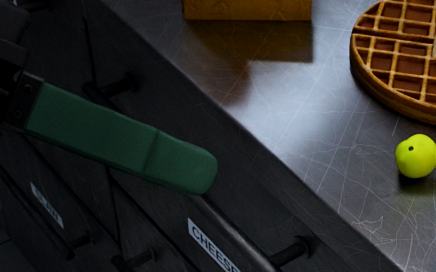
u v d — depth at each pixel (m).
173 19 0.790
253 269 0.854
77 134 0.463
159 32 0.775
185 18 0.791
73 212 1.218
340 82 0.751
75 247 1.193
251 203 0.797
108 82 0.928
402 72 0.748
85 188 1.134
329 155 0.689
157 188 0.949
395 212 0.654
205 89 0.728
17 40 0.474
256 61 0.760
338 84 0.749
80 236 1.241
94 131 0.466
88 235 1.199
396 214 0.653
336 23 0.808
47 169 1.226
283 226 0.770
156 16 0.791
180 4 0.806
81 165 1.107
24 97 0.449
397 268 0.619
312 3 0.827
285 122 0.710
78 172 1.128
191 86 0.735
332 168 0.679
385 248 0.629
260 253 0.740
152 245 1.036
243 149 0.713
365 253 0.641
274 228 0.784
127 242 1.099
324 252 0.735
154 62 0.769
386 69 0.749
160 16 0.791
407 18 0.802
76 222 1.227
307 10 0.800
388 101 0.728
